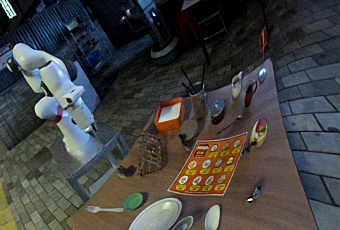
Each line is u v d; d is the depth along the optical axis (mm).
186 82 1425
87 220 363
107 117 2173
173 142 427
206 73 1194
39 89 1020
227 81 777
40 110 929
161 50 2123
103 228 283
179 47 1965
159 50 2171
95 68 4309
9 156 2888
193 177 197
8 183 1990
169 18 2408
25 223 1070
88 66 4158
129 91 2356
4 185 1976
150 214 209
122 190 411
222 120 253
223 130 211
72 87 609
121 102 2259
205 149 245
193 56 1647
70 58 4312
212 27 1616
